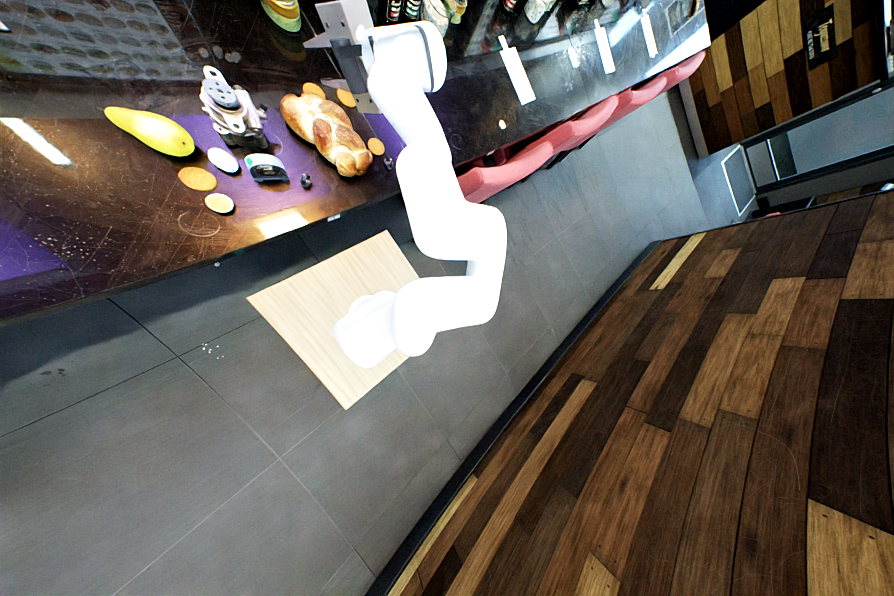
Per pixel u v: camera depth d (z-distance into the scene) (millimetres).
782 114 3235
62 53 523
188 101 580
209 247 565
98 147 521
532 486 1255
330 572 1222
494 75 1029
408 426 1433
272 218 620
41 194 491
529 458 1384
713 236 2467
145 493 994
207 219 568
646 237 2987
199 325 1071
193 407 1049
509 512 1216
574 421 1433
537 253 2089
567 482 1193
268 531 1130
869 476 888
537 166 969
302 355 746
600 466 1183
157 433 1009
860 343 1193
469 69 968
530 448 1429
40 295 479
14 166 485
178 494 1025
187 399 1043
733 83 3330
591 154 2588
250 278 1155
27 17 515
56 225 492
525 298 1976
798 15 2952
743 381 1226
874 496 857
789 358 1236
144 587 994
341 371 791
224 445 1080
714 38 3628
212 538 1060
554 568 994
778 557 821
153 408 1008
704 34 2073
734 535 878
